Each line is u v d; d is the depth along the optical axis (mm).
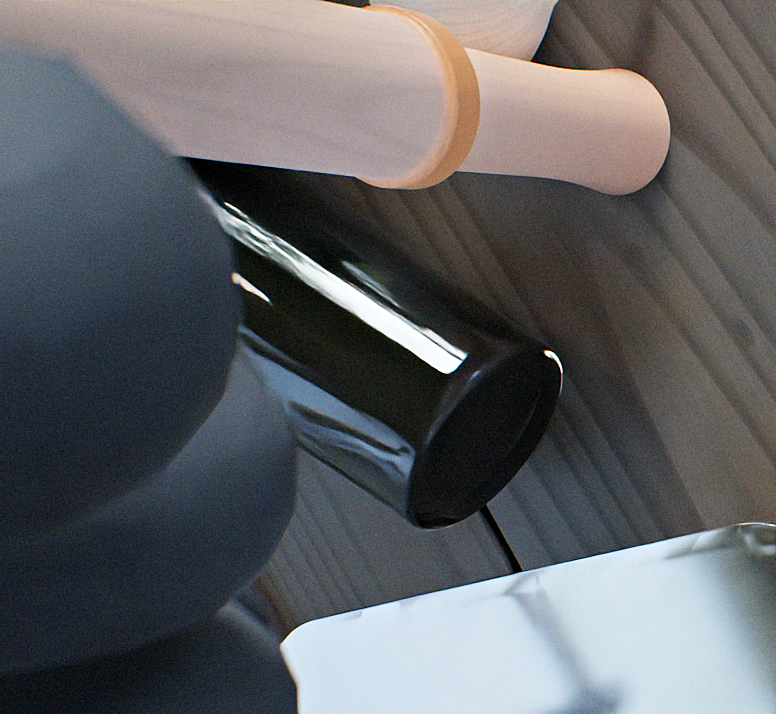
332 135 227
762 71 321
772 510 341
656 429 353
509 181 360
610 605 262
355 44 228
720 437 344
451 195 369
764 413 337
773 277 329
